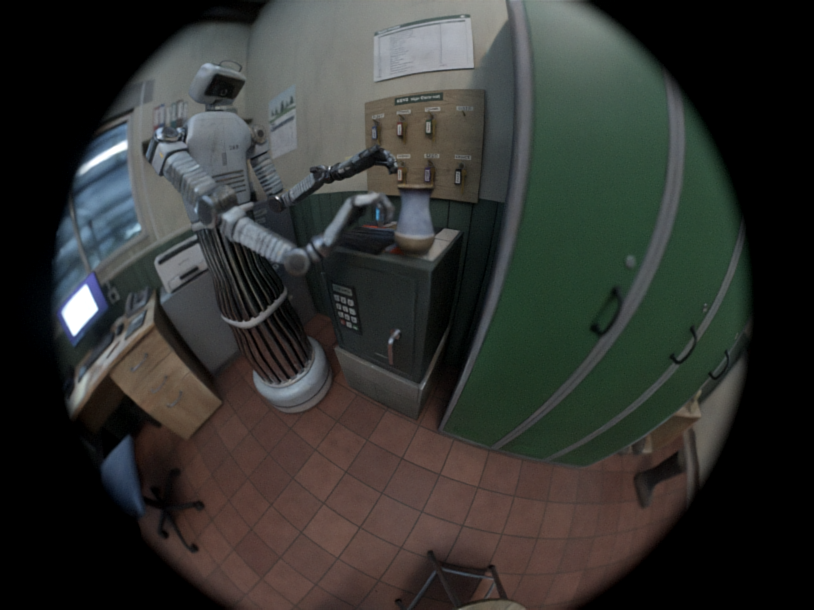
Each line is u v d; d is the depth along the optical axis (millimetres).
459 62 352
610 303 242
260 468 630
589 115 118
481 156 541
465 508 553
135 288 531
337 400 1026
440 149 587
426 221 451
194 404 661
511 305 357
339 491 622
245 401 930
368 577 281
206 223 312
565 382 377
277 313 720
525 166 220
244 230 360
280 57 460
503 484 617
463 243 778
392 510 565
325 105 637
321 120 696
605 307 252
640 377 244
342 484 652
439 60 369
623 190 148
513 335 389
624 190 147
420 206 431
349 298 639
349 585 232
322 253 425
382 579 277
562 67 88
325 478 665
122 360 264
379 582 262
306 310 1525
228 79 187
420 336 589
